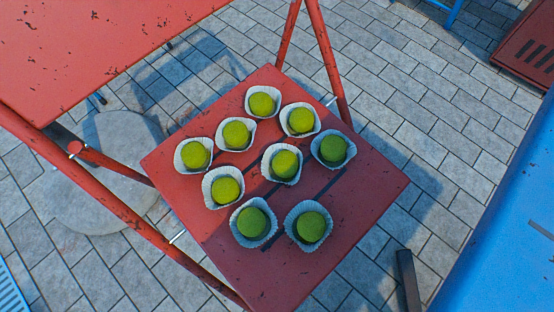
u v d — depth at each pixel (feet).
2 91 0.849
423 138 3.342
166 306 2.612
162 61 4.004
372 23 4.231
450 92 3.633
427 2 4.457
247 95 1.782
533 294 0.500
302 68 3.853
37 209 3.067
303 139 1.713
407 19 4.269
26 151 3.415
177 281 2.715
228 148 1.699
